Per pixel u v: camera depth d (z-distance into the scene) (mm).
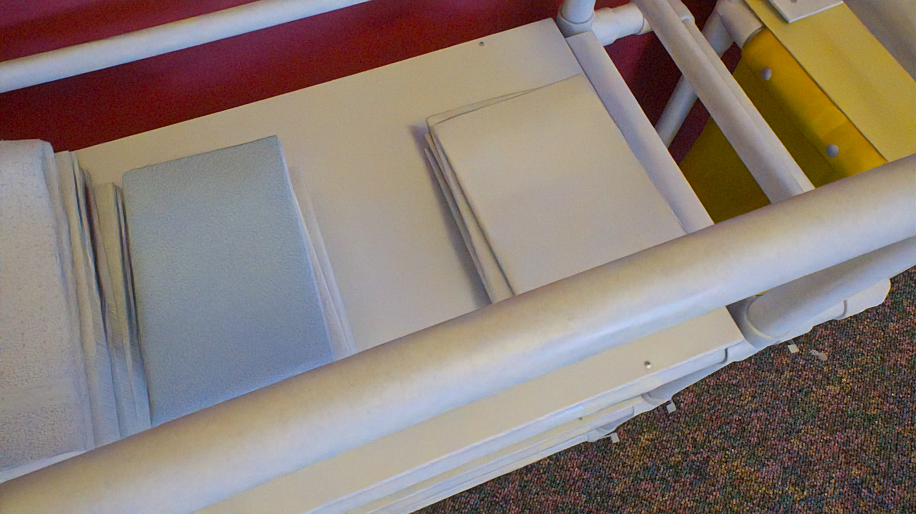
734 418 1517
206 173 544
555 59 771
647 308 280
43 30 622
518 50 777
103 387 489
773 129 914
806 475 1462
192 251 509
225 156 552
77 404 464
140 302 491
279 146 558
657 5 613
